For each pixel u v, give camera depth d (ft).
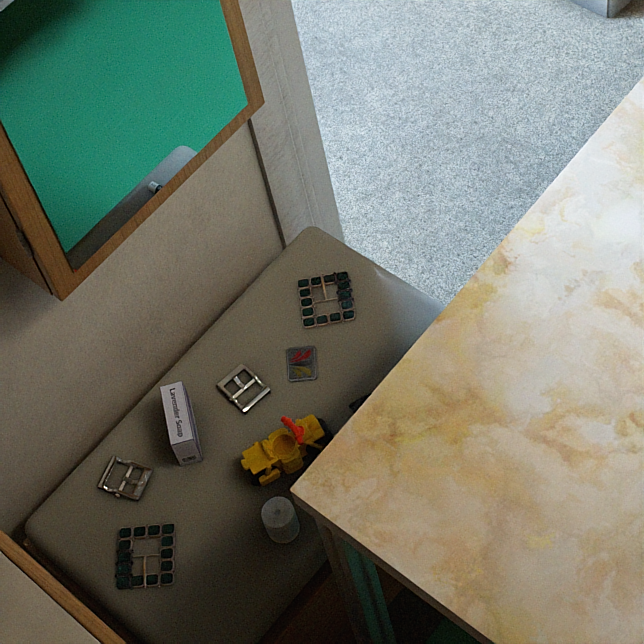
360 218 8.963
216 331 6.814
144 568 6.083
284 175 7.271
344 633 6.828
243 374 6.641
